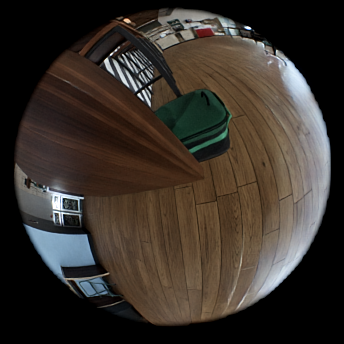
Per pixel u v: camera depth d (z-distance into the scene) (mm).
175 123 322
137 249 574
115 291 522
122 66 572
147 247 541
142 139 138
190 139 316
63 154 114
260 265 173
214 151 404
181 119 320
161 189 606
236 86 503
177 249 449
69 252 483
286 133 278
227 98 527
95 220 1022
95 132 100
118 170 238
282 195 257
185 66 931
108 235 795
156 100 919
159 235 528
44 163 105
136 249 578
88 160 161
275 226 231
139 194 686
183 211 504
